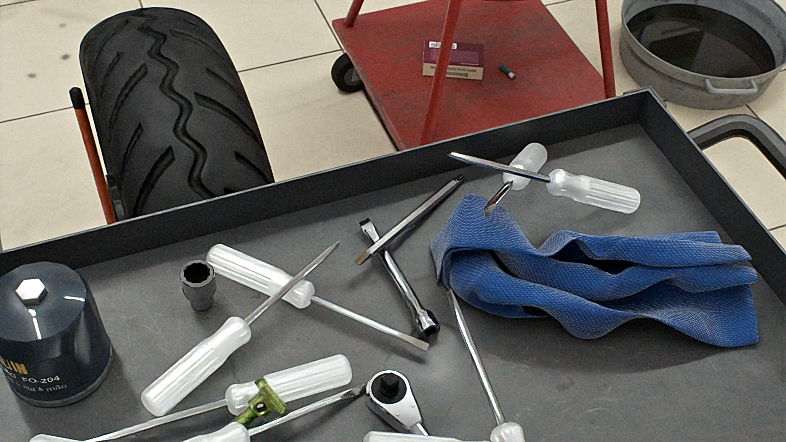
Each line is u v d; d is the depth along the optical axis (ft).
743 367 2.426
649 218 2.743
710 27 7.588
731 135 2.873
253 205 2.605
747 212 2.610
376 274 2.560
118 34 3.952
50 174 6.340
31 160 6.414
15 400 2.262
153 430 2.228
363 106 6.930
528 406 2.320
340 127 6.774
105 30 4.039
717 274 2.426
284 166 6.496
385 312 2.480
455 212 2.494
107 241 2.491
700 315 2.463
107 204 5.510
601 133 2.965
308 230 2.649
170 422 2.201
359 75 6.478
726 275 2.426
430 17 6.859
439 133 6.080
